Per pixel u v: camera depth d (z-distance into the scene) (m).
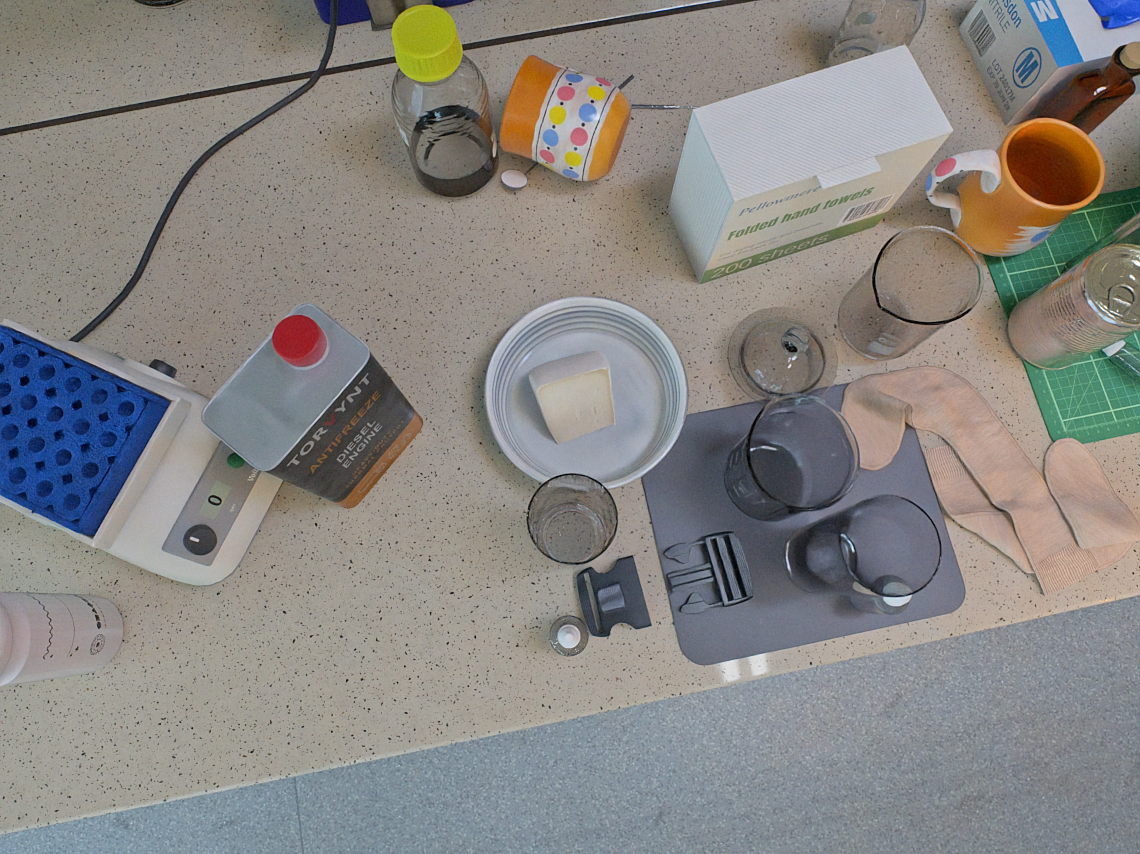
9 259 0.718
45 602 0.549
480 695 0.619
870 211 0.675
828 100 0.578
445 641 0.630
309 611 0.637
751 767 1.436
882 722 1.453
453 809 1.422
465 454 0.668
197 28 0.780
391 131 0.748
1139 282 0.586
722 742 1.447
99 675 0.625
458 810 1.421
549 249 0.716
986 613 0.632
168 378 0.614
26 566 0.647
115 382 0.537
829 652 0.625
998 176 0.615
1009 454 0.662
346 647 0.629
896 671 1.476
